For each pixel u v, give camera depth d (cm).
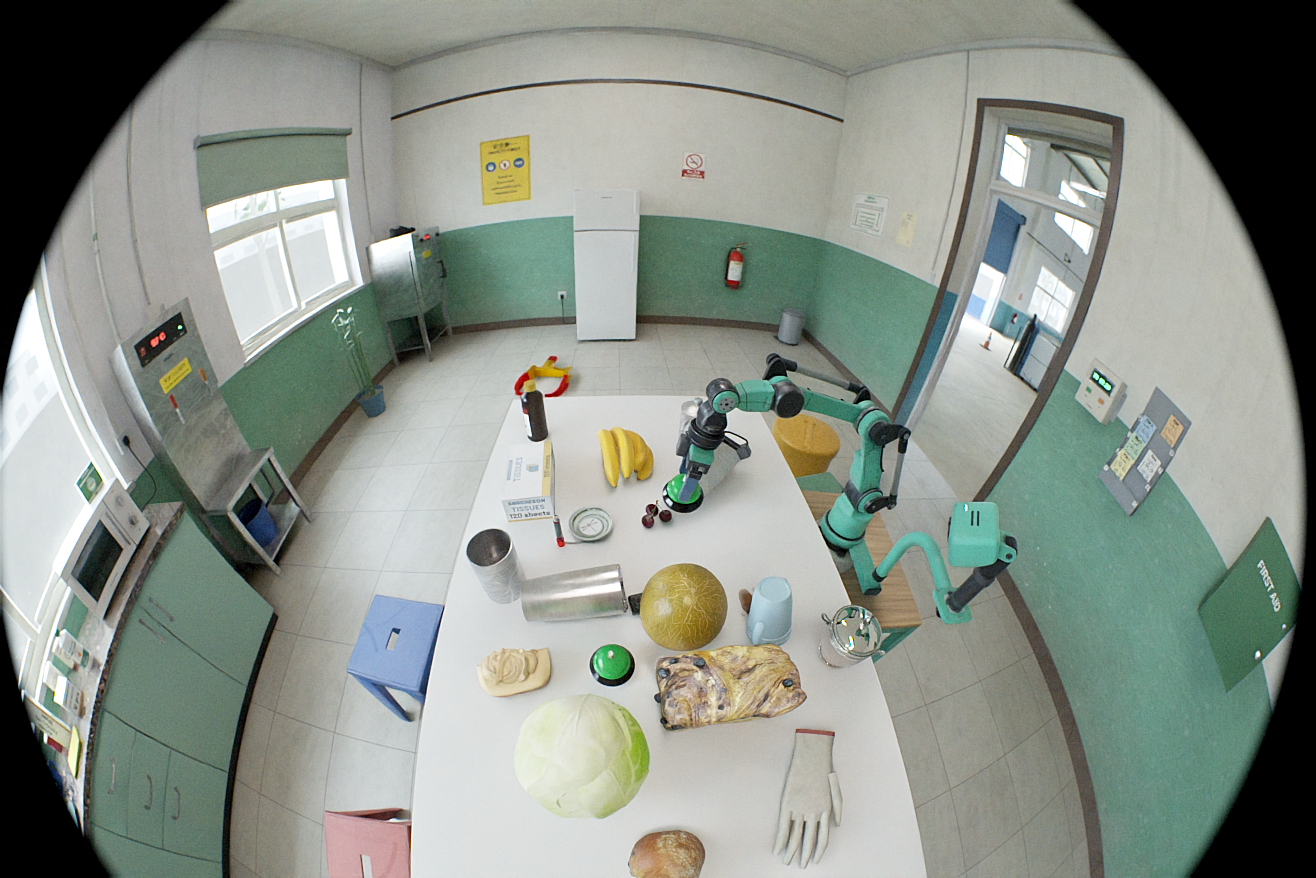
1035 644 122.8
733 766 46.8
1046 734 89.9
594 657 56.6
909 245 197.8
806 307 372.8
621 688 55.4
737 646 47.8
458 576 67.9
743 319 384.0
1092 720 71.4
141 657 33.9
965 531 34.5
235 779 60.5
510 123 210.2
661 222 302.7
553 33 140.1
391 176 214.8
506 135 218.8
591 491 86.5
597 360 306.9
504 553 66.9
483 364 301.8
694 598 55.6
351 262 212.3
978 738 99.3
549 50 156.5
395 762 92.9
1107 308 65.4
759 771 46.0
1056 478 117.4
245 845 41.6
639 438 89.6
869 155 199.9
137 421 51.3
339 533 162.0
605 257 276.7
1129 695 53.9
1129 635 63.5
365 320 246.1
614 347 328.8
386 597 94.7
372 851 44.8
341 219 181.6
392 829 50.6
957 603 40.5
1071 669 94.9
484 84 172.3
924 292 198.0
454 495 186.8
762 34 134.8
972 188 119.7
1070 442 106.3
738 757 47.8
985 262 726.0
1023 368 471.0
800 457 166.1
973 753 95.1
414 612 92.6
